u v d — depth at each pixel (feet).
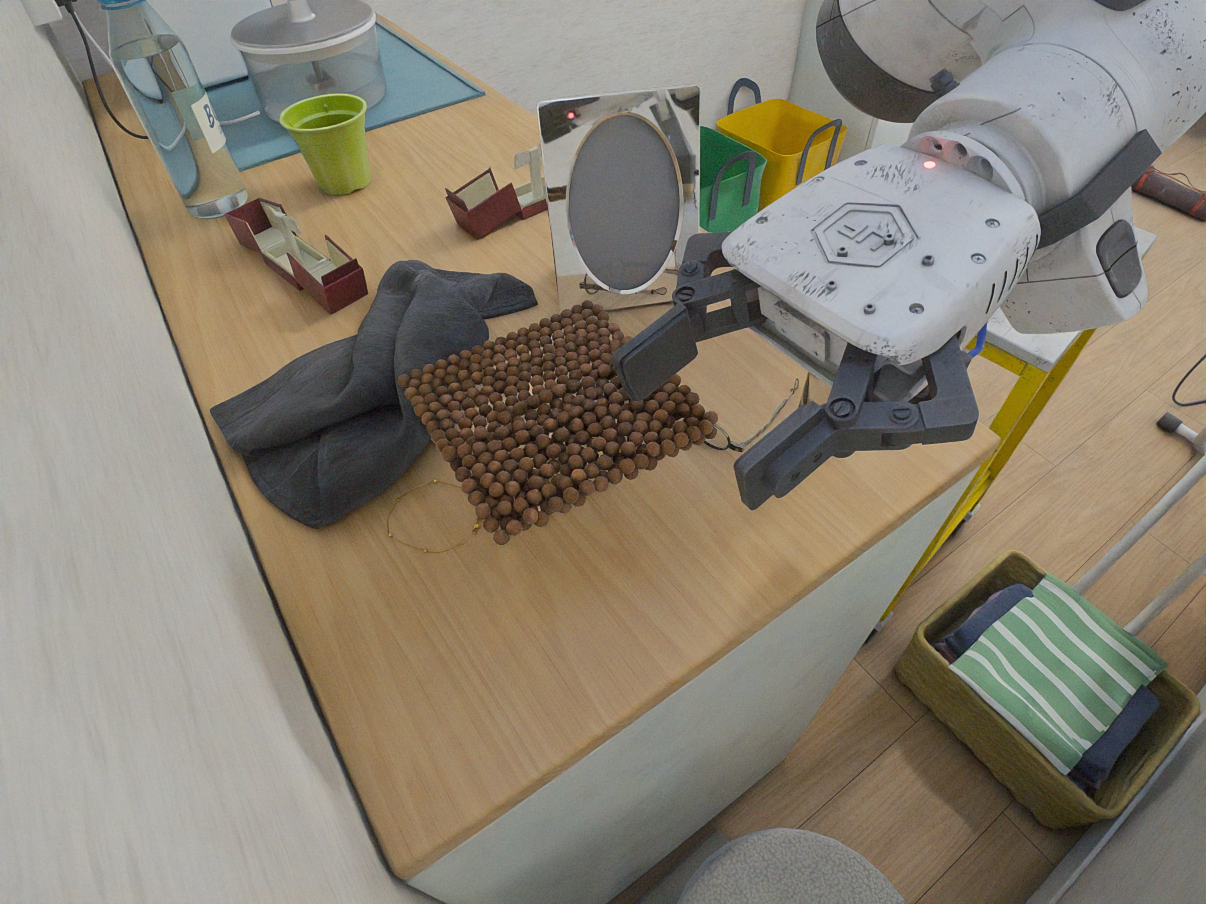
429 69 3.279
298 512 1.557
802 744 3.873
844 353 0.858
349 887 0.874
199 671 0.771
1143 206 7.544
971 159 0.893
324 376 1.724
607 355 1.376
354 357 1.700
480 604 1.413
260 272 2.208
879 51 1.182
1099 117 0.870
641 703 1.276
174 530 0.985
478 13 4.497
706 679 1.440
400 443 1.552
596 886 2.679
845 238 0.900
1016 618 3.763
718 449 1.658
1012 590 3.895
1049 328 1.072
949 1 1.014
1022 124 0.875
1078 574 4.521
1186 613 4.302
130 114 3.102
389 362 1.700
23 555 0.510
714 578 1.439
